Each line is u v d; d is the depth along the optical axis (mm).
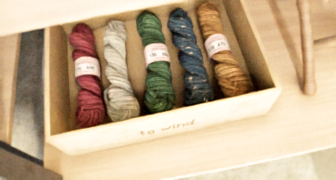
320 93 583
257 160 533
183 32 604
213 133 562
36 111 825
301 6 512
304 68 558
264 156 535
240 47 629
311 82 559
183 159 543
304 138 545
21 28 119
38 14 113
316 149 535
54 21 119
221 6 689
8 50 659
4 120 580
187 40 586
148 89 559
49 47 545
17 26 117
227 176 713
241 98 472
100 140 507
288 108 574
